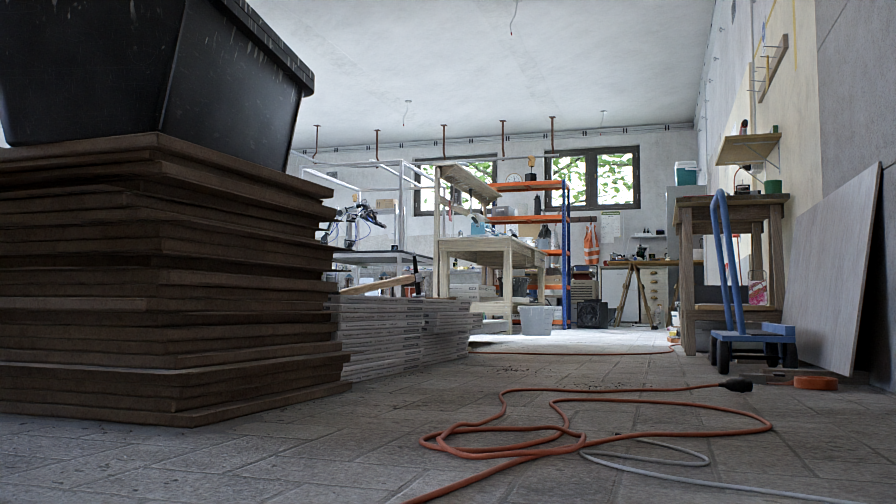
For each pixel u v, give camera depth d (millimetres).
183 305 1257
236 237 1361
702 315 3218
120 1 1217
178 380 1193
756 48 4270
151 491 790
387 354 2131
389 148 12486
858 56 2071
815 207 2627
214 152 1322
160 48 1232
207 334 1303
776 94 3575
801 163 2982
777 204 3267
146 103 1236
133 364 1223
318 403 1522
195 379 1205
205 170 1344
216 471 888
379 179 12517
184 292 1255
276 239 1450
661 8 6829
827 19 2436
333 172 12806
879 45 1874
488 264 6610
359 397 1629
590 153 11541
